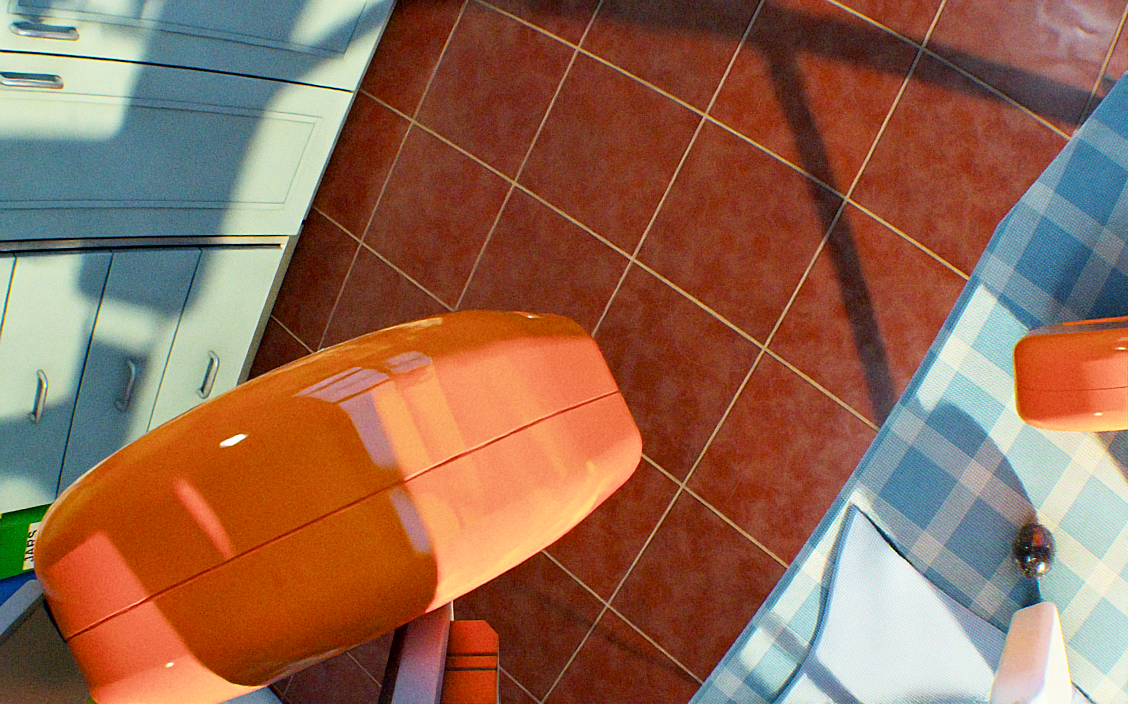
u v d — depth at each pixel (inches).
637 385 59.95
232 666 4.34
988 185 45.77
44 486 65.41
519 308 64.42
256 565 4.32
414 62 67.31
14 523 78.27
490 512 4.68
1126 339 10.90
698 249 56.56
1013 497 16.52
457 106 65.55
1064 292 15.53
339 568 4.35
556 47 60.48
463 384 4.86
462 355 4.94
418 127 67.72
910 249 48.96
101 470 4.62
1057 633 15.02
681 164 56.58
